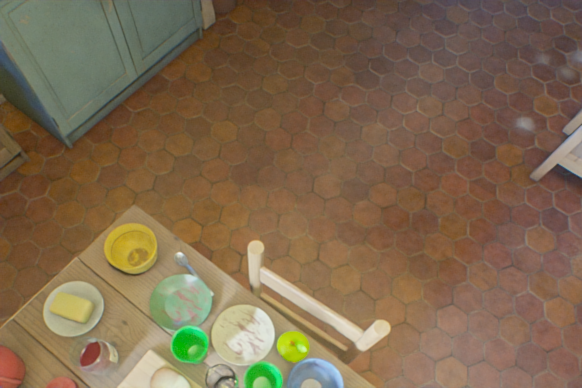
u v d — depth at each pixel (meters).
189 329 0.772
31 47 1.472
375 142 1.982
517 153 1.987
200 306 0.882
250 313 0.874
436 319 1.716
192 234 1.799
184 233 1.799
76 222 1.799
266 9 2.235
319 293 1.730
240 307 0.871
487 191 1.914
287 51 2.147
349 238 1.816
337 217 1.846
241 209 1.844
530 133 2.027
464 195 1.908
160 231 0.944
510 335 1.697
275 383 0.789
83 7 1.532
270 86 2.070
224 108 2.018
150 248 0.908
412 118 2.033
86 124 1.923
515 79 2.134
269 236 1.807
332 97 2.060
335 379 0.802
